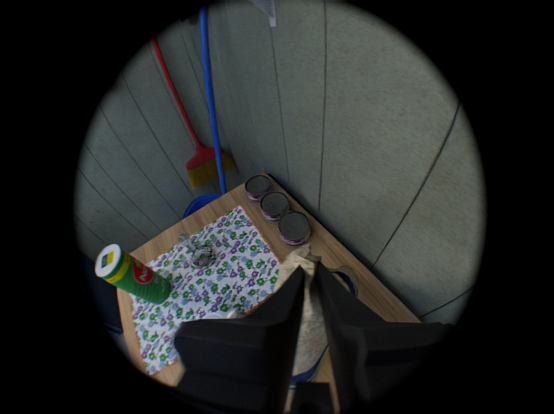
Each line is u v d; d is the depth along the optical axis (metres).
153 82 0.715
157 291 0.390
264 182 0.580
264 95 0.473
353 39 0.209
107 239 0.974
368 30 0.185
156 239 0.543
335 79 0.269
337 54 0.241
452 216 0.215
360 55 0.215
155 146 0.879
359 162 0.319
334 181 0.409
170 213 1.153
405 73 0.182
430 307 0.324
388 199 0.303
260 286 0.419
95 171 0.755
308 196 0.555
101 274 0.283
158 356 0.344
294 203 0.558
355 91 0.252
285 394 0.068
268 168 0.732
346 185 0.381
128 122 0.743
